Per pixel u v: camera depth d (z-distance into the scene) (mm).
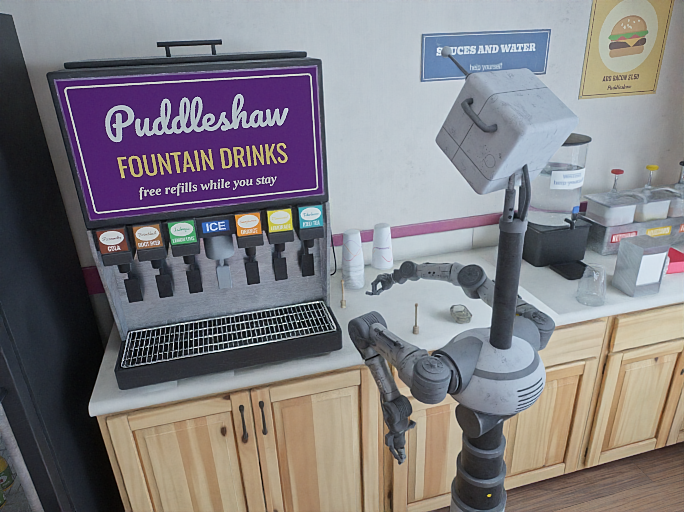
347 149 1926
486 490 1319
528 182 1003
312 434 1594
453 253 2178
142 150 1218
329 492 1714
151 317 1529
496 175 975
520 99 942
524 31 1927
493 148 949
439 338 1575
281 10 1680
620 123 2209
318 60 1250
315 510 1729
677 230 2151
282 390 1496
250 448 1548
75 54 1573
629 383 1914
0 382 1125
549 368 1772
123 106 1170
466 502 1363
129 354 1486
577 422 1919
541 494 2094
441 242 2153
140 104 1178
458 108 1000
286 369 1459
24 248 1291
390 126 1936
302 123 1295
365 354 1316
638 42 2074
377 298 1828
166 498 1538
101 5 1542
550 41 1975
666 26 2080
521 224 1038
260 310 1603
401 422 1309
